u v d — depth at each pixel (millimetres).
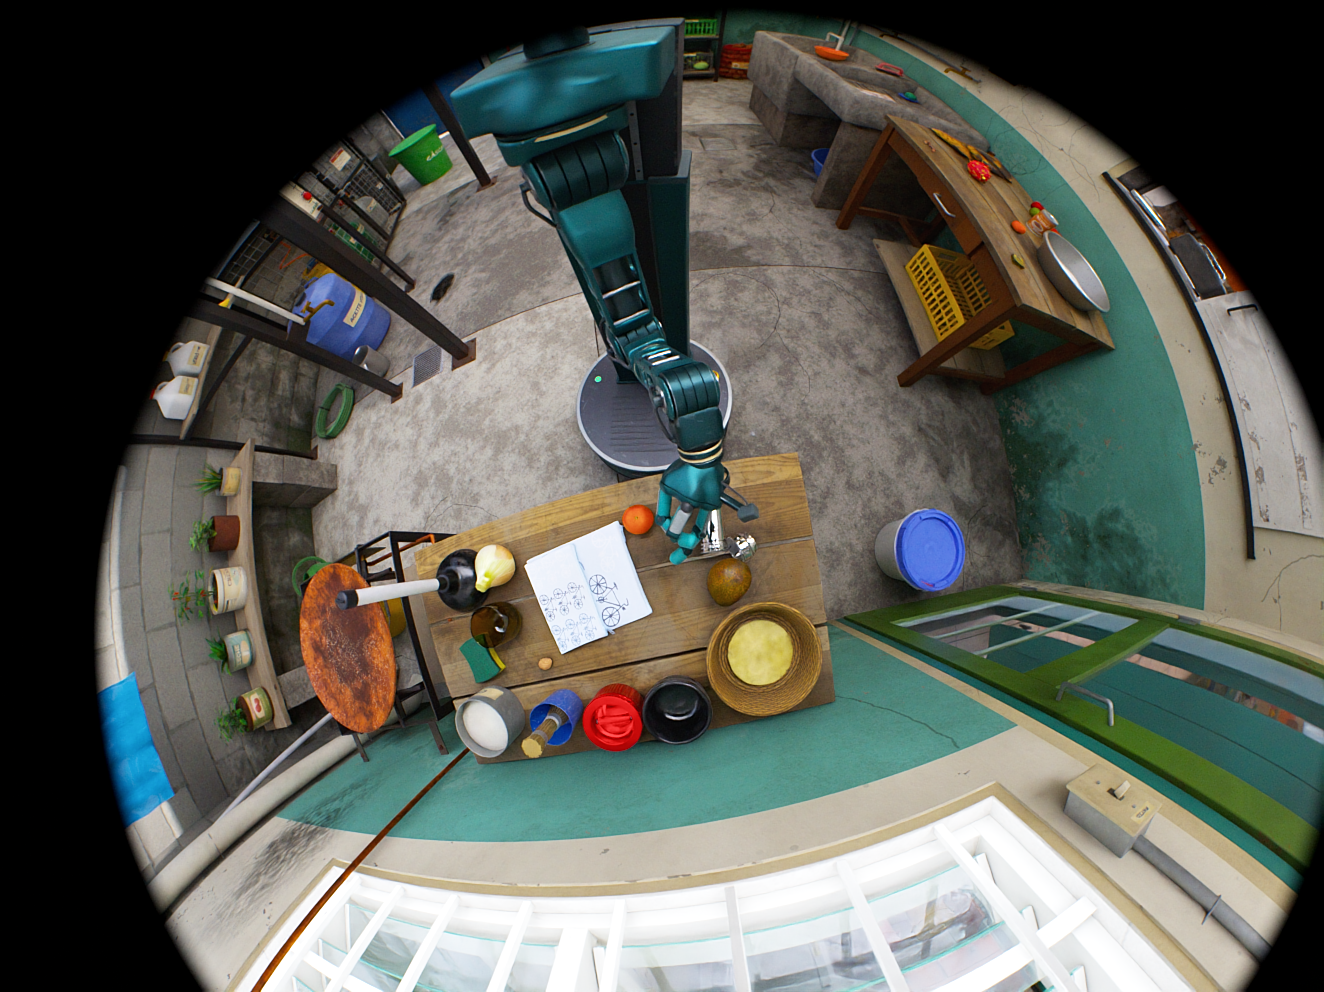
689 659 696
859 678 846
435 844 440
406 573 1127
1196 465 422
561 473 1301
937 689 692
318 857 339
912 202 873
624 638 678
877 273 1164
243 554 604
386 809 534
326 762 716
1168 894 109
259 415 592
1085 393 798
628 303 395
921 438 1371
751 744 657
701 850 415
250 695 636
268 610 869
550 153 113
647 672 695
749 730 712
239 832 277
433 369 1108
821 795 476
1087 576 1107
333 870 331
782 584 680
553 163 125
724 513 645
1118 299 390
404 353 1052
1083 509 1040
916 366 1143
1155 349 372
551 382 1209
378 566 1284
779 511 652
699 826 461
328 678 666
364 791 606
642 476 1184
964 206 437
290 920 179
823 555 1452
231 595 548
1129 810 200
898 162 595
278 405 708
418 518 1266
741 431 1324
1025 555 1483
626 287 363
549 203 178
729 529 652
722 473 477
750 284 1167
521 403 1215
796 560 673
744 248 1111
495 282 1032
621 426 1062
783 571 675
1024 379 1083
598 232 251
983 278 605
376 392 1077
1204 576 504
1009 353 1089
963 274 943
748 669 693
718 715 724
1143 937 99
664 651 689
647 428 1072
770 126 747
